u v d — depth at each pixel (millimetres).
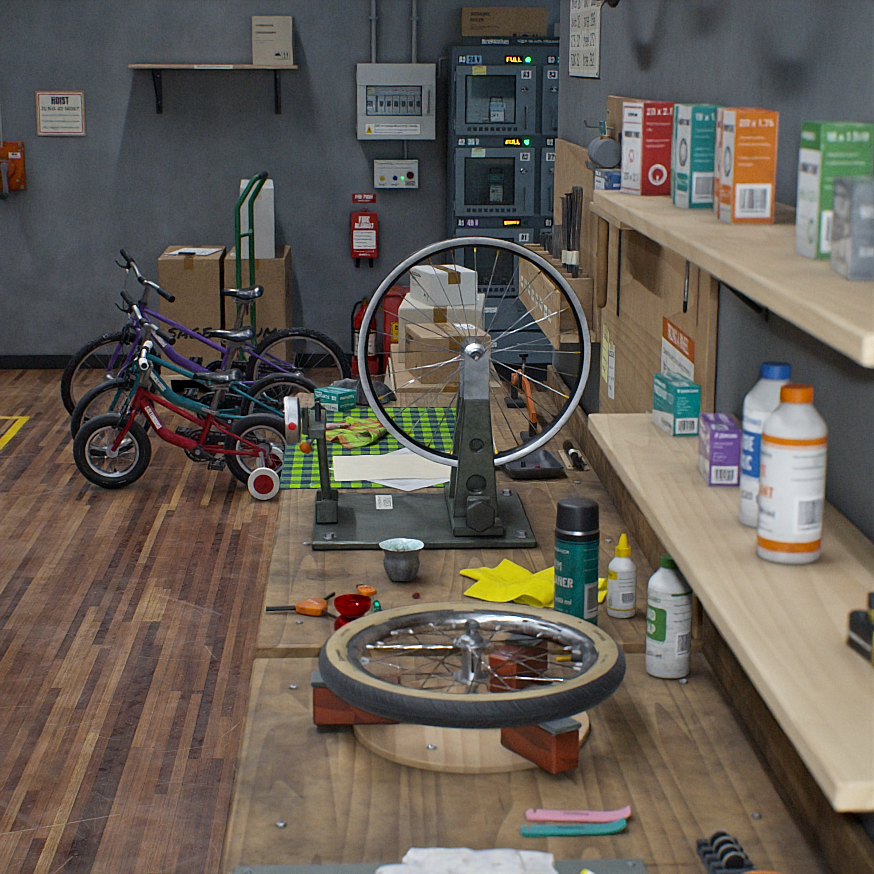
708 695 2253
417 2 9092
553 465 3488
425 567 2817
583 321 3006
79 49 9057
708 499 1839
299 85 9155
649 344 2855
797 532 1590
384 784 1972
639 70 3028
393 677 2140
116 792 3978
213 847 3702
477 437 2968
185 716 4440
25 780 4042
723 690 2271
